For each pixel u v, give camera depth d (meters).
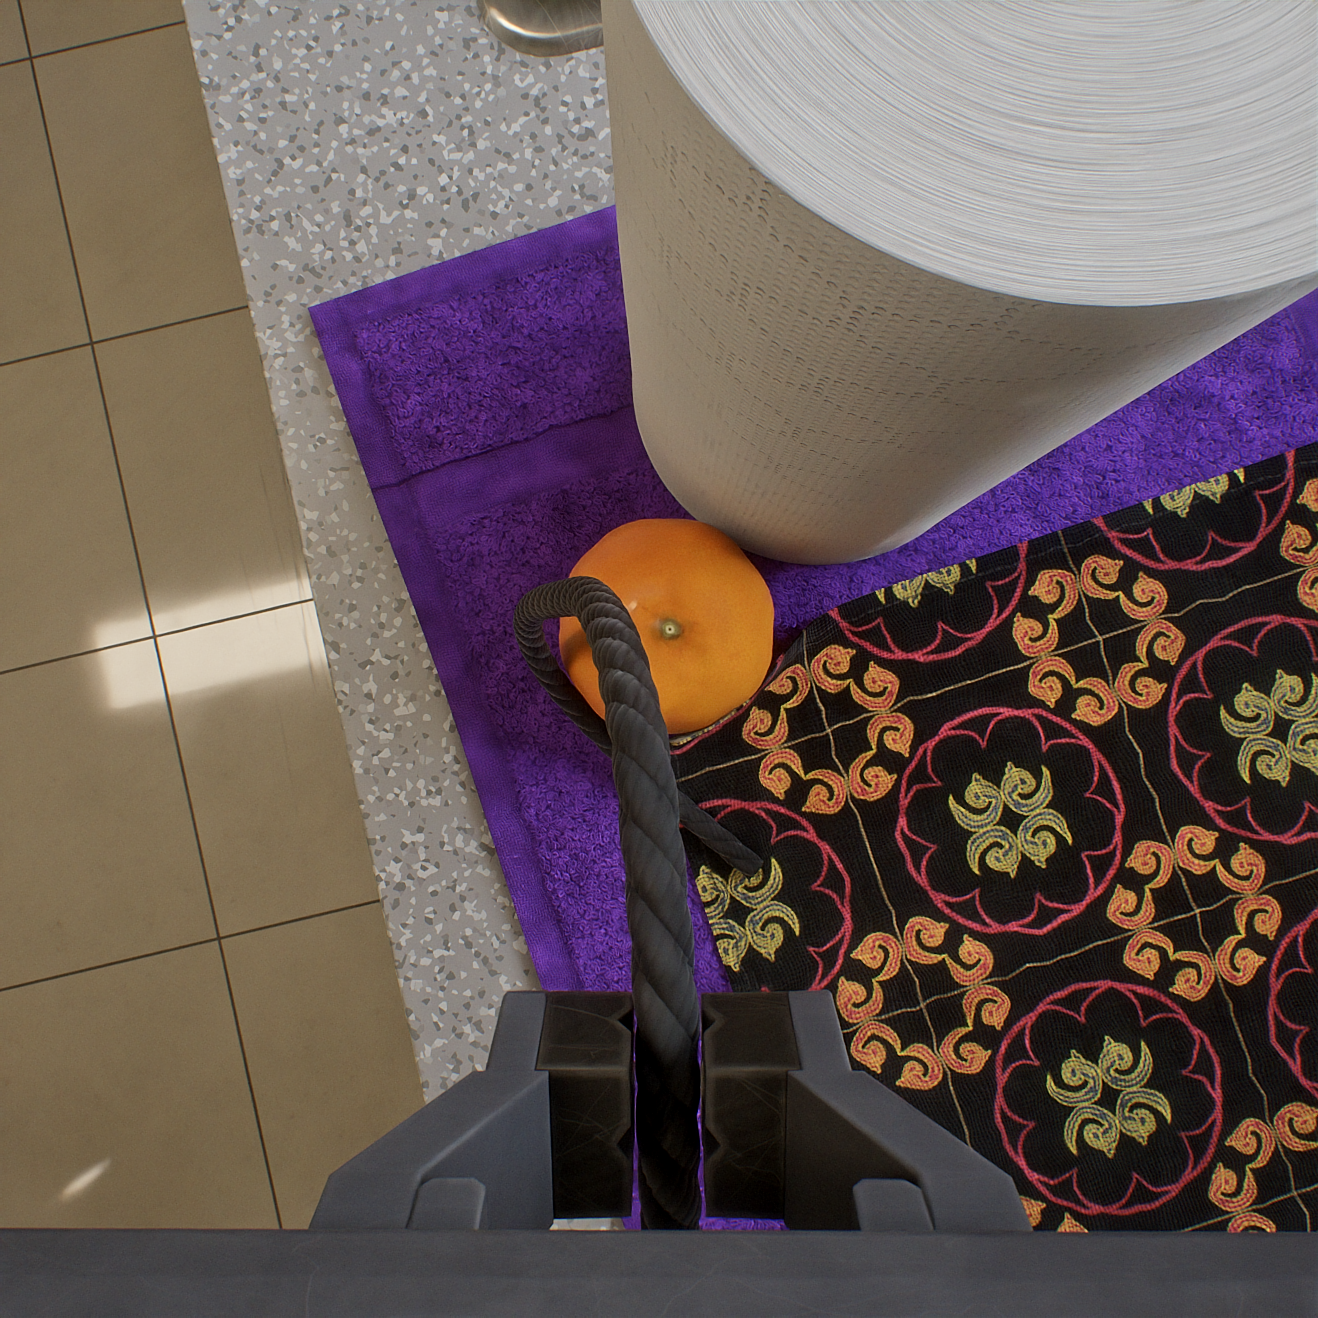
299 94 0.365
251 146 0.364
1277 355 0.353
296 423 0.359
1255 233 0.121
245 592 1.274
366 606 0.356
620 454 0.353
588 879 0.347
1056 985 0.342
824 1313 0.077
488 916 0.351
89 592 1.276
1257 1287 0.078
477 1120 0.109
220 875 1.258
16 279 1.296
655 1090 0.126
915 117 0.122
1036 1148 0.339
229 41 0.366
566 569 0.352
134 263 1.295
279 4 0.367
